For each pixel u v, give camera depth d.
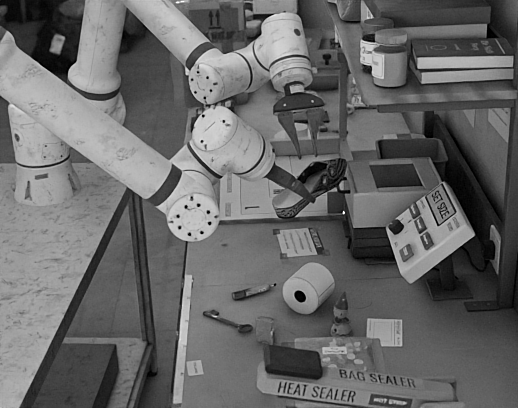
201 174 1.876
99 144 1.725
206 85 2.247
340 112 2.843
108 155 1.736
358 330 2.014
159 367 3.422
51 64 6.778
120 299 3.872
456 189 2.601
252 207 2.565
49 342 2.121
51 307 2.260
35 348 2.101
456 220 1.998
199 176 1.859
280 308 2.107
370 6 2.143
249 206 2.572
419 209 2.150
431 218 2.081
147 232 4.424
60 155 2.788
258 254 2.343
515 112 1.884
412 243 2.062
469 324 2.020
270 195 2.633
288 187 2.032
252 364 1.914
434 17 2.013
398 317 2.056
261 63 2.312
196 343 1.991
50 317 2.219
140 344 3.291
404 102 1.861
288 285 2.068
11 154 5.396
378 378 1.606
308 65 2.250
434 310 2.076
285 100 2.234
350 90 3.627
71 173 2.843
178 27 2.309
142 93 6.326
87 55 2.753
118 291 3.932
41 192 2.784
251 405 1.791
